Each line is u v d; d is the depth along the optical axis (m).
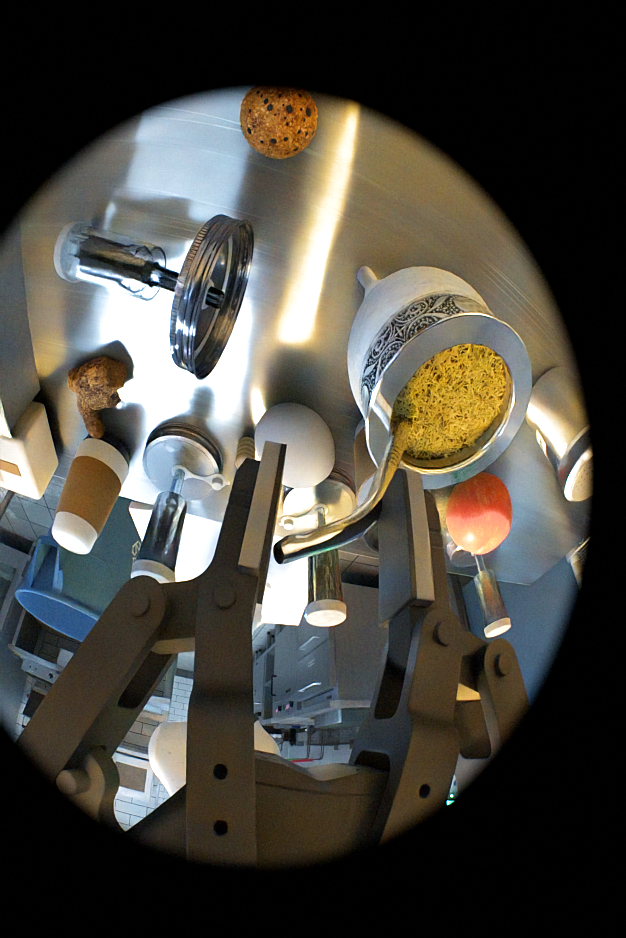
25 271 0.196
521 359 0.108
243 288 0.212
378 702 0.068
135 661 0.056
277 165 0.156
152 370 0.265
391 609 0.076
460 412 0.141
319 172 0.157
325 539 0.083
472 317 0.101
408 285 0.132
